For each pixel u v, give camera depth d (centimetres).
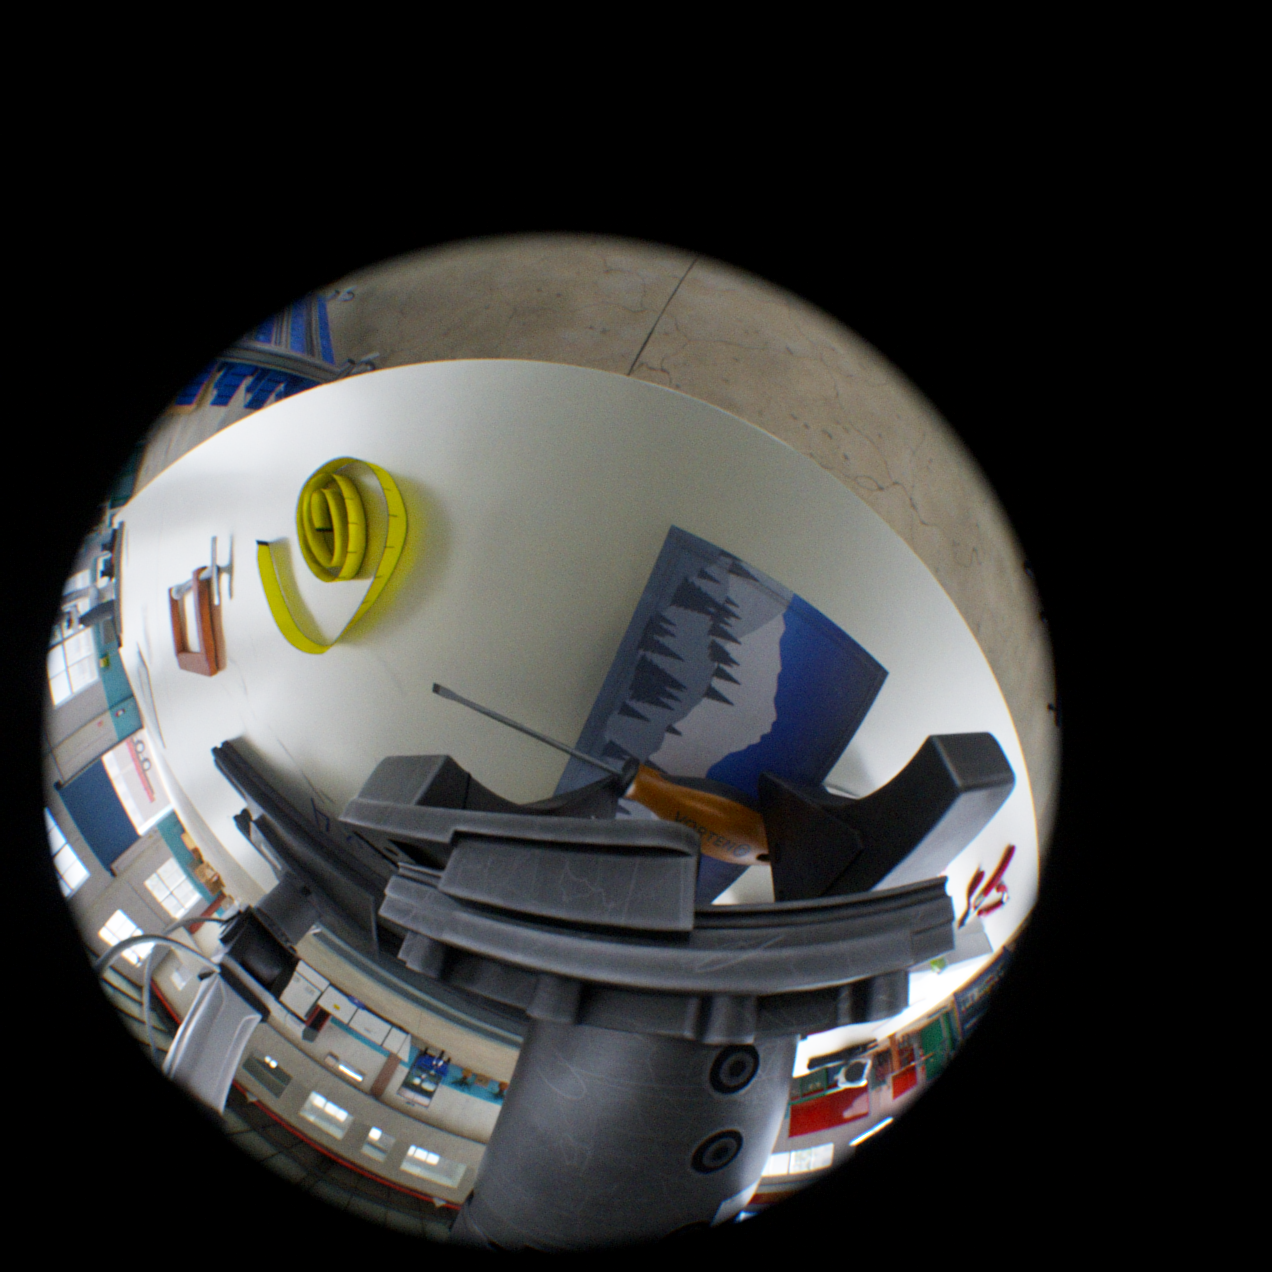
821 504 8.2
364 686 18.3
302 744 23.0
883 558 7.9
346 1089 575.1
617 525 11.4
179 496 14.9
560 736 16.3
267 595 16.0
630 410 8.7
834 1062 32.6
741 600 11.1
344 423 10.6
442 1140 534.8
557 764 17.0
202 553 17.7
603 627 13.5
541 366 8.2
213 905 927.3
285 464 12.3
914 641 8.7
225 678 23.8
